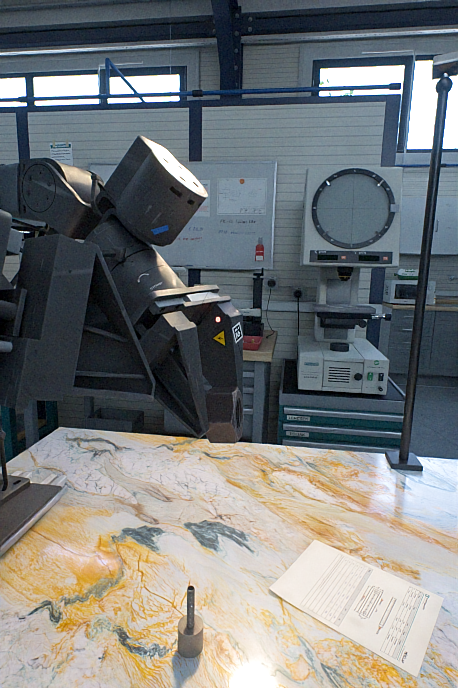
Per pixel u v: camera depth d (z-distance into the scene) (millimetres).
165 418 1966
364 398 1771
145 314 333
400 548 578
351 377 1777
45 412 2879
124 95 2450
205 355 402
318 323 2137
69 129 2506
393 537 602
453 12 4241
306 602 479
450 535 610
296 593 492
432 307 4333
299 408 1797
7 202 403
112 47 4773
